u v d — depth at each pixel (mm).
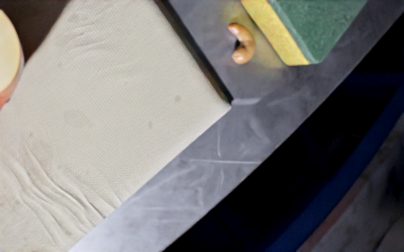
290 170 976
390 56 642
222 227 893
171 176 167
